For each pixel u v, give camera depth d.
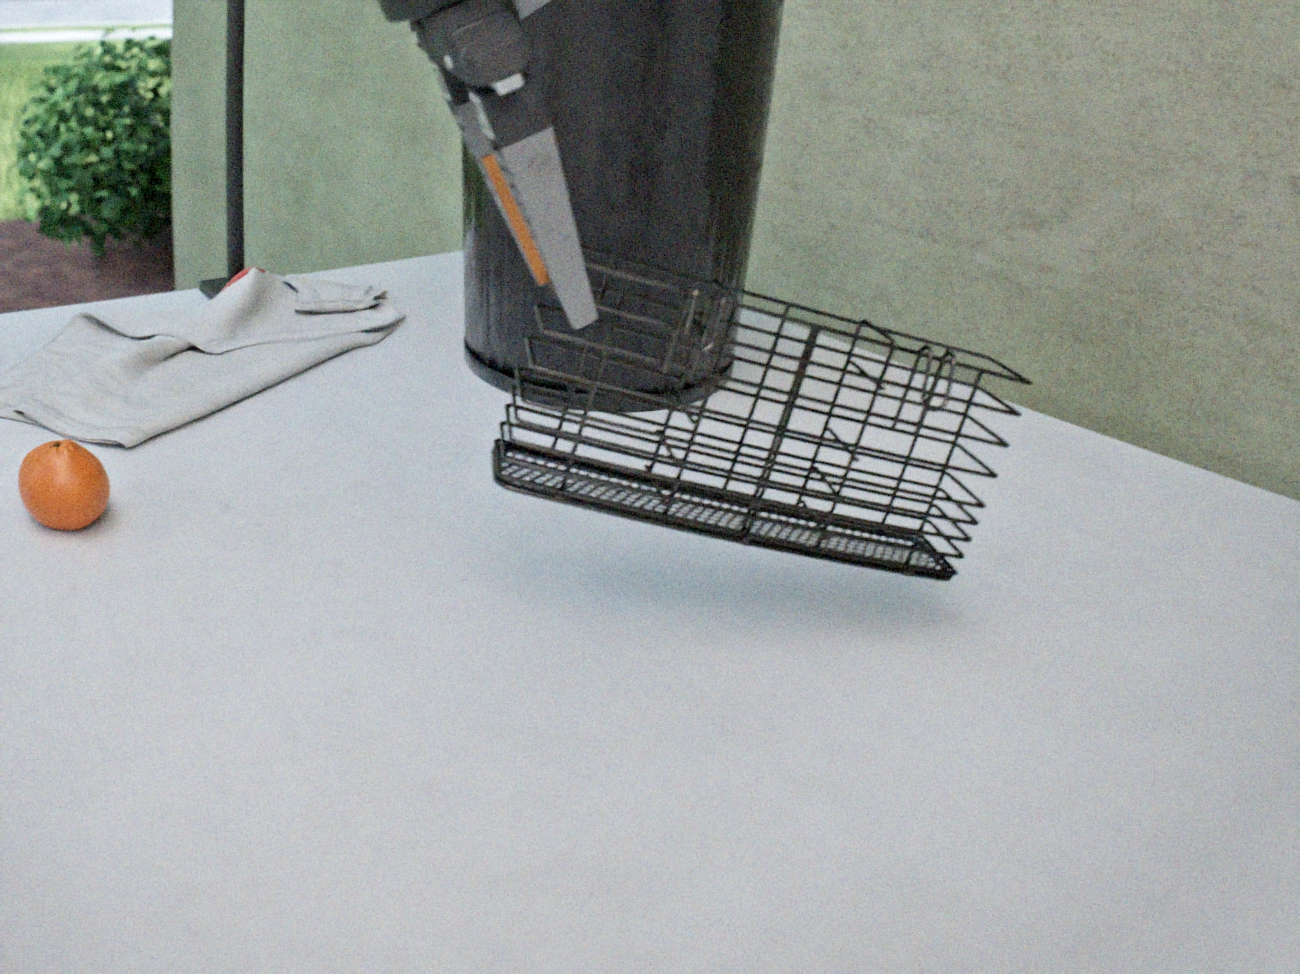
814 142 1.364
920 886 0.339
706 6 0.752
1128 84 1.016
